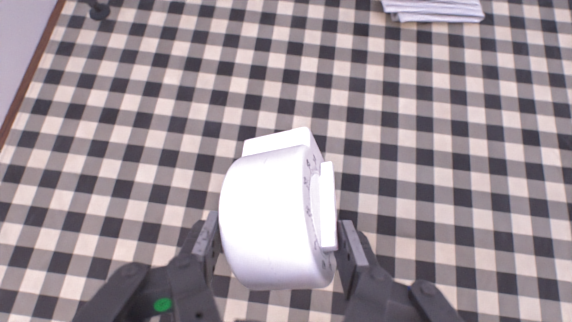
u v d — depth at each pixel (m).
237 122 0.587
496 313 0.492
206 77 0.616
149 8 0.665
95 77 0.613
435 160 0.568
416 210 0.540
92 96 0.601
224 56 0.631
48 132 0.577
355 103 0.602
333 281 0.504
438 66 0.629
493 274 0.510
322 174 0.180
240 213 0.141
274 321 0.486
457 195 0.549
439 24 0.660
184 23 0.655
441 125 0.590
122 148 0.569
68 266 0.507
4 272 0.503
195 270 0.113
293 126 0.586
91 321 0.090
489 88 0.615
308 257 0.132
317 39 0.646
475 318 0.490
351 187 0.552
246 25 0.655
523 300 0.498
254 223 0.138
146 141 0.574
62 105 0.594
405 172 0.561
